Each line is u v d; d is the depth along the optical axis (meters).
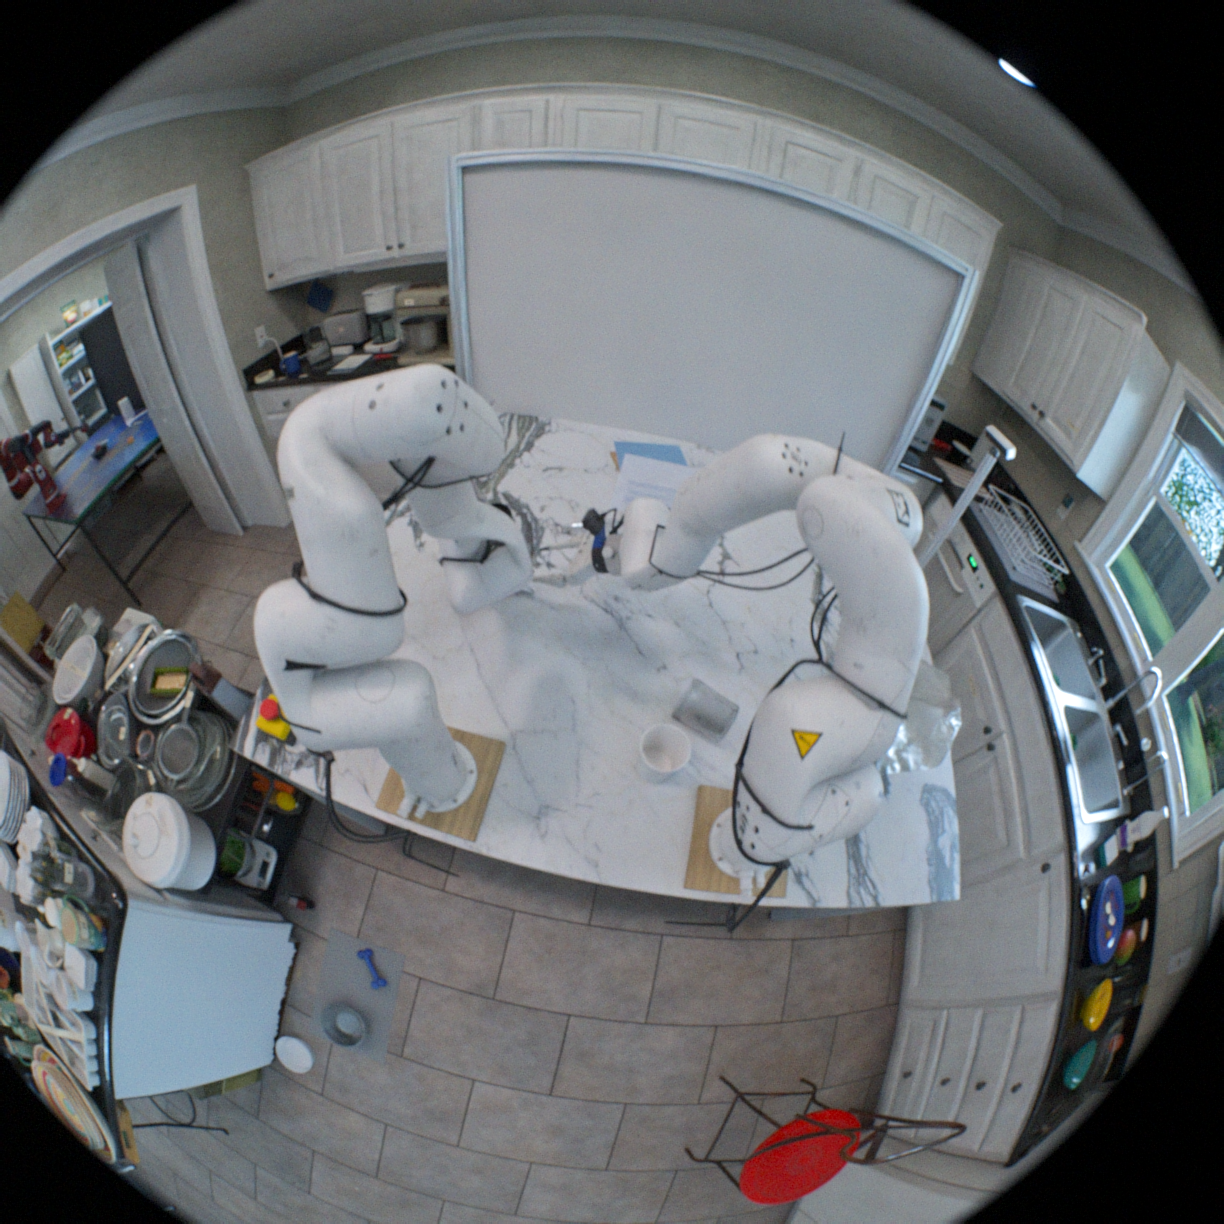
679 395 1.231
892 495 0.322
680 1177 0.604
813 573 1.022
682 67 0.659
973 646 1.178
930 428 1.410
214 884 0.758
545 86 0.706
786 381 1.090
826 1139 0.438
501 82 0.807
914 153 0.626
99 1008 0.226
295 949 1.055
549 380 1.287
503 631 0.872
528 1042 0.987
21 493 1.044
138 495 2.638
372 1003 1.007
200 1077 0.407
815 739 0.317
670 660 0.850
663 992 1.106
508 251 0.951
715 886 0.586
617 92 0.718
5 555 1.455
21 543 1.645
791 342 0.989
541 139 0.925
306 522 0.323
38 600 1.852
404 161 0.993
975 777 1.029
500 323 1.149
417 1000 1.043
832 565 0.322
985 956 0.648
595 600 0.929
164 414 1.516
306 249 1.307
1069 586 1.032
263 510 2.218
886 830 0.639
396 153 0.953
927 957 0.897
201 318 1.185
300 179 0.979
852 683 0.329
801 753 0.321
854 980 1.060
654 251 0.885
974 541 1.198
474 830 0.628
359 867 1.301
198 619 1.877
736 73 0.622
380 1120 0.711
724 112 0.715
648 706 0.789
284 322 1.724
